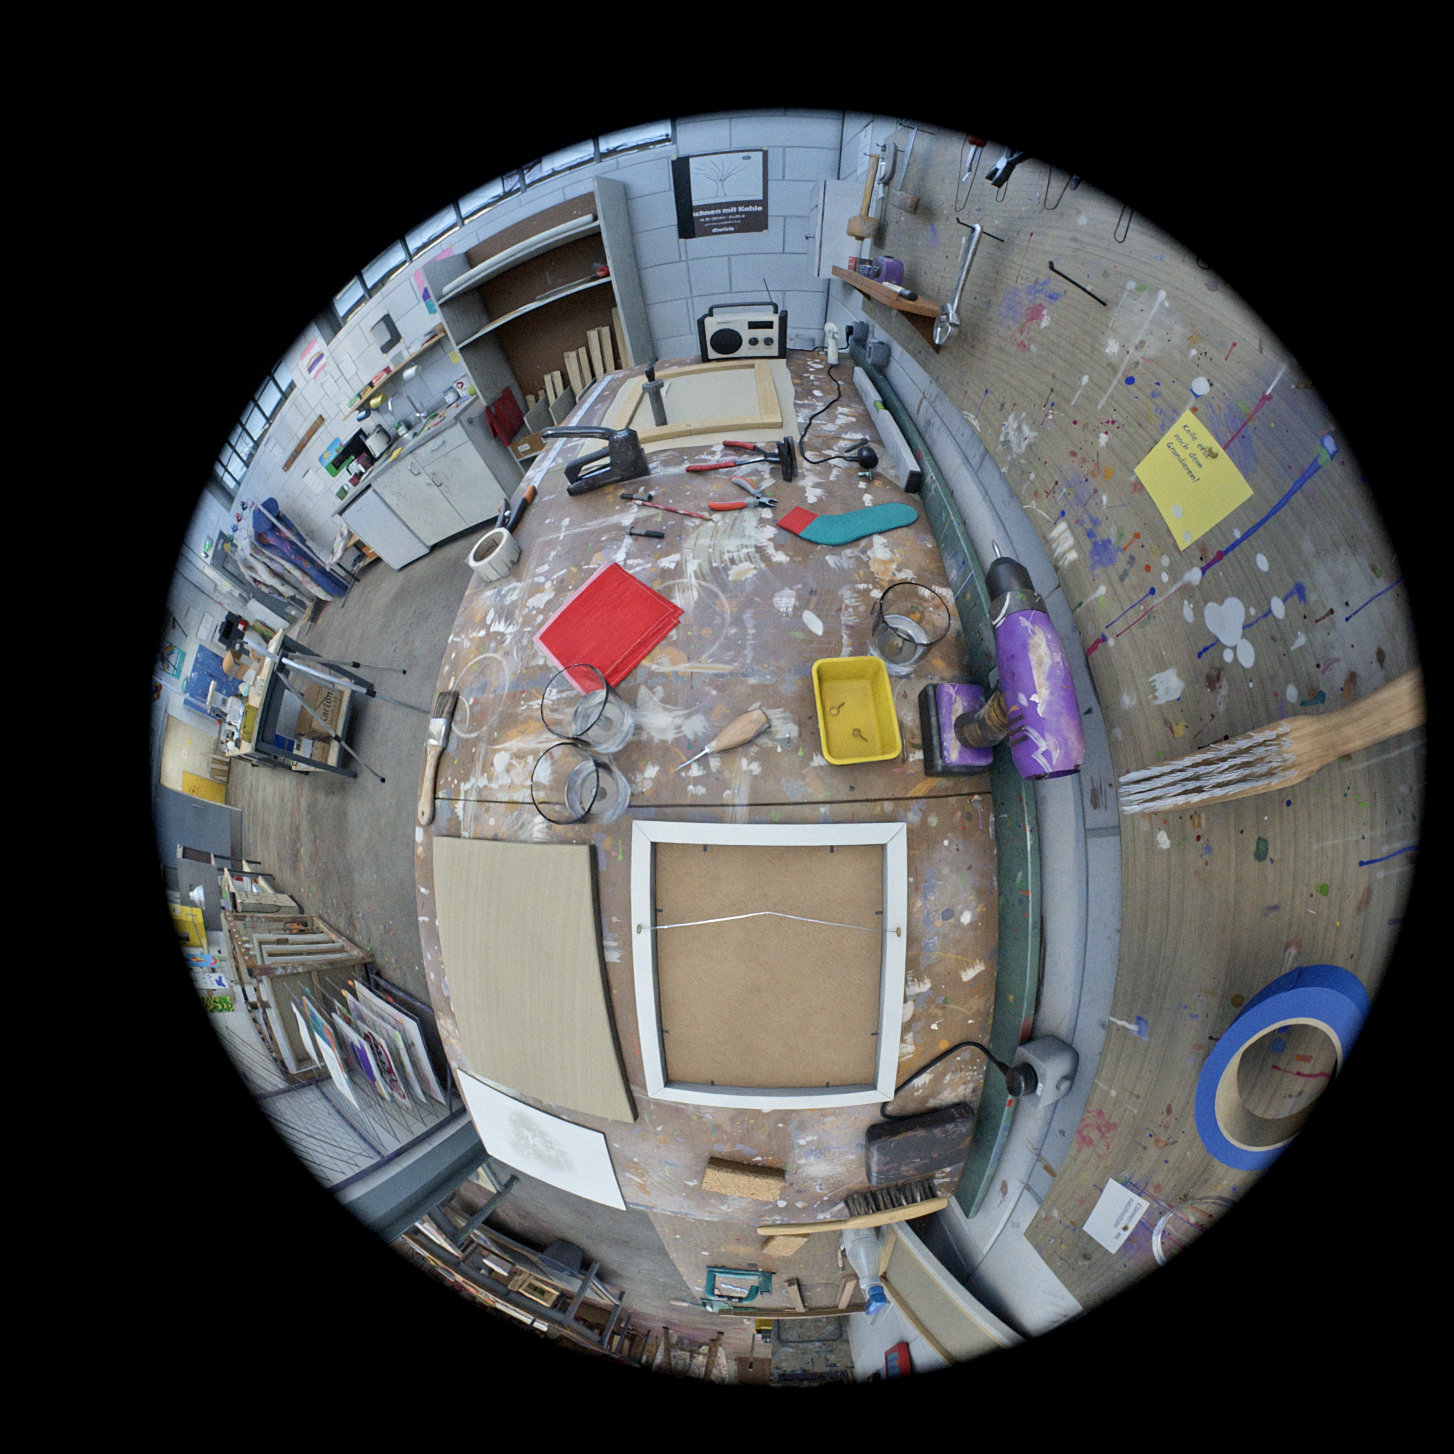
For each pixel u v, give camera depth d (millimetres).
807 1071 330
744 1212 253
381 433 707
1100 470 167
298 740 1035
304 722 880
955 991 365
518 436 1281
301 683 1394
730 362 692
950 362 303
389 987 879
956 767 392
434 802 401
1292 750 51
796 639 468
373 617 1521
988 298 160
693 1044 336
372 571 1662
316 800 1163
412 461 876
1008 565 261
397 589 1572
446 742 420
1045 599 323
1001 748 401
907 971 373
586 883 371
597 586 475
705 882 386
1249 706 92
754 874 389
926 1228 267
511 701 442
